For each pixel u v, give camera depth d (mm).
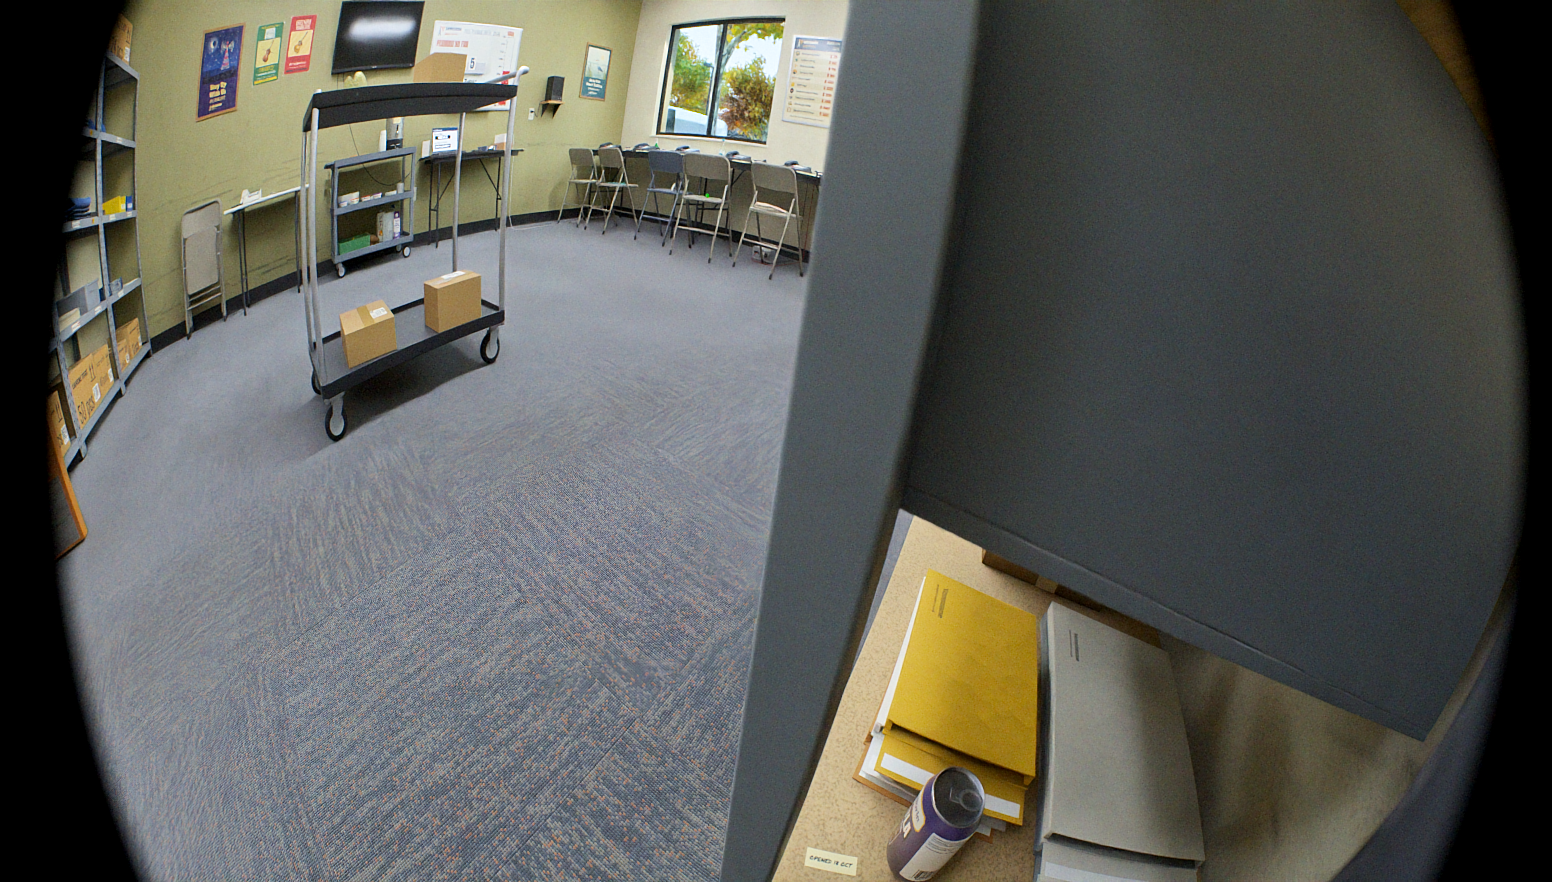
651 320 2237
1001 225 140
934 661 521
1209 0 67
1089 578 151
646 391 1590
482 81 3188
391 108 851
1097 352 133
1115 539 143
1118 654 567
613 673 698
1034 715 454
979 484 167
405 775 379
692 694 710
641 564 930
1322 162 54
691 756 614
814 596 157
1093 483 144
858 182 116
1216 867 244
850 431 136
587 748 569
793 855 356
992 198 139
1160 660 550
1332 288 64
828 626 158
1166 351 118
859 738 485
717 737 653
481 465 1031
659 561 951
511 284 2410
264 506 526
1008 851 358
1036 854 346
